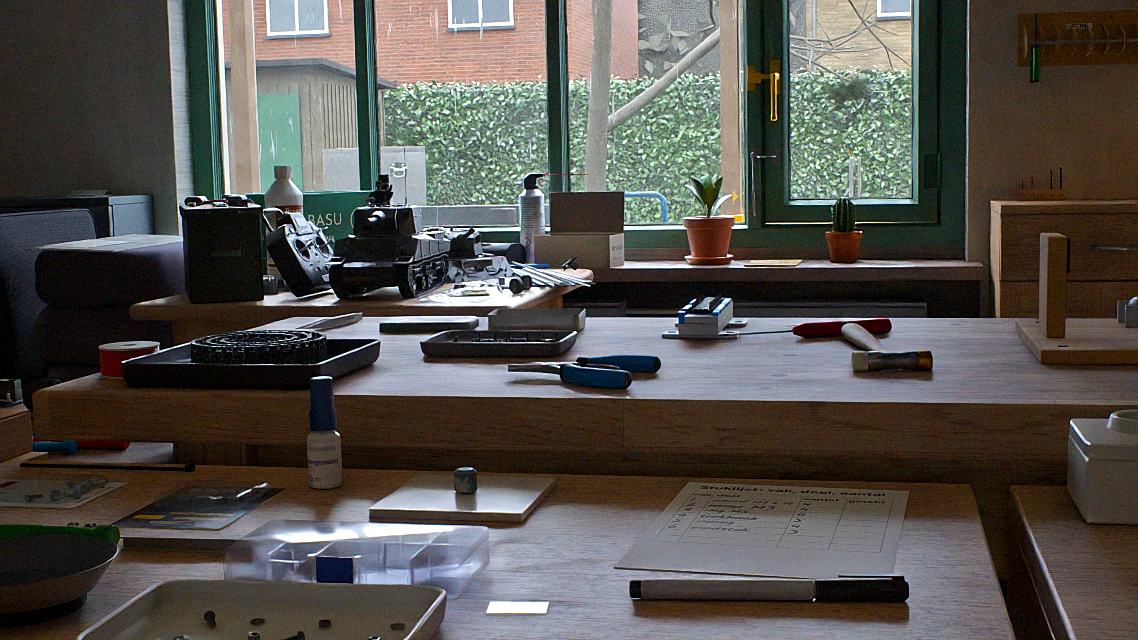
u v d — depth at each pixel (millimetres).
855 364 1135
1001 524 1048
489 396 1060
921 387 1058
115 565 811
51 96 3981
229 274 2882
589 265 3597
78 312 3151
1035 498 921
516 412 1053
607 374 1082
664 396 1044
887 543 821
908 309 3472
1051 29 3413
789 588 718
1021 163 3474
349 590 704
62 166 3998
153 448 1404
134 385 1139
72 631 696
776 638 666
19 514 936
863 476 1064
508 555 816
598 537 851
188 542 840
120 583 776
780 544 824
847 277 3458
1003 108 3468
